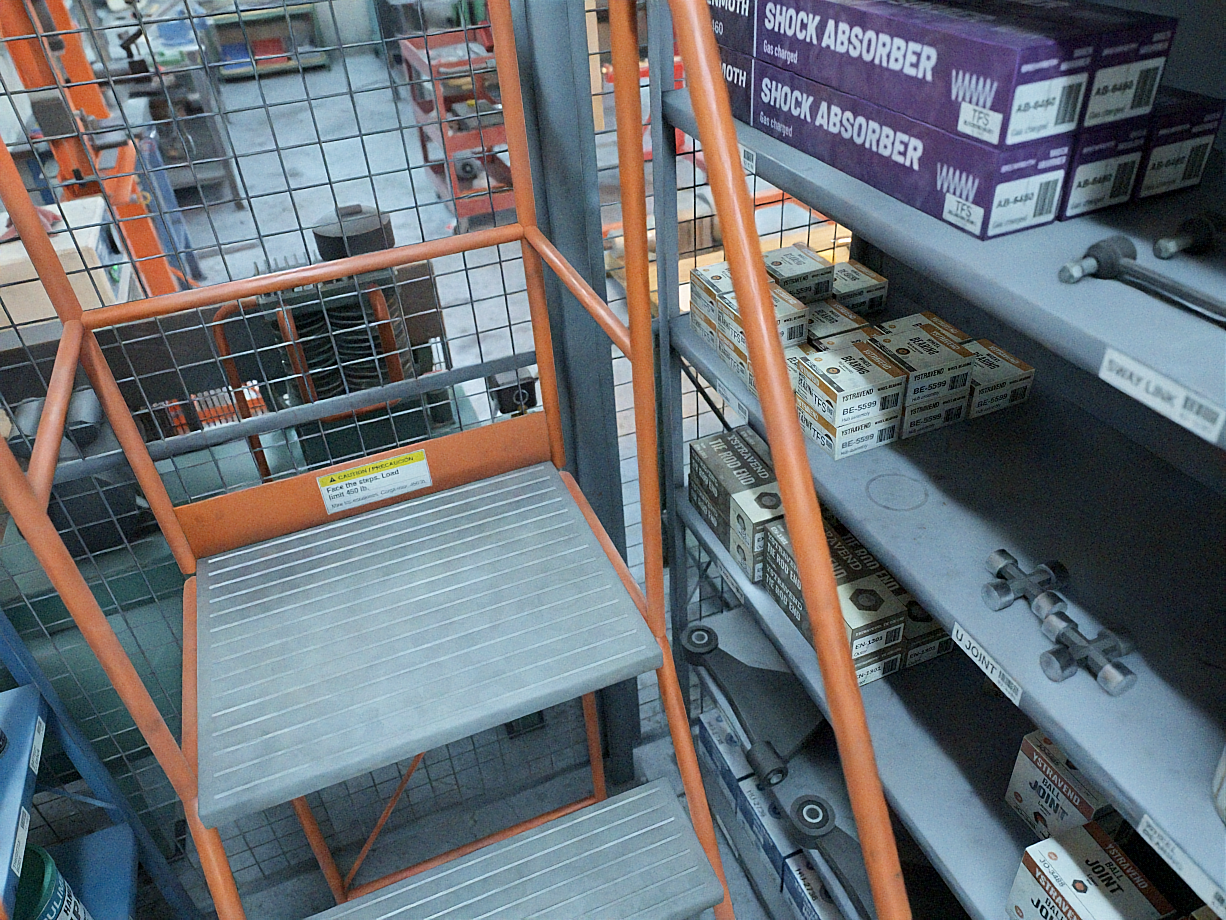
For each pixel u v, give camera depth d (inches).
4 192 36.55
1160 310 25.23
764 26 38.48
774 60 38.45
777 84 38.61
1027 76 26.82
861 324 49.30
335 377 69.19
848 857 54.05
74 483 60.80
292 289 62.74
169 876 64.44
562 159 48.03
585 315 53.63
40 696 52.01
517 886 42.99
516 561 46.65
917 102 30.84
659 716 86.77
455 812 75.28
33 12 104.04
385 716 39.08
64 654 65.72
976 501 39.58
